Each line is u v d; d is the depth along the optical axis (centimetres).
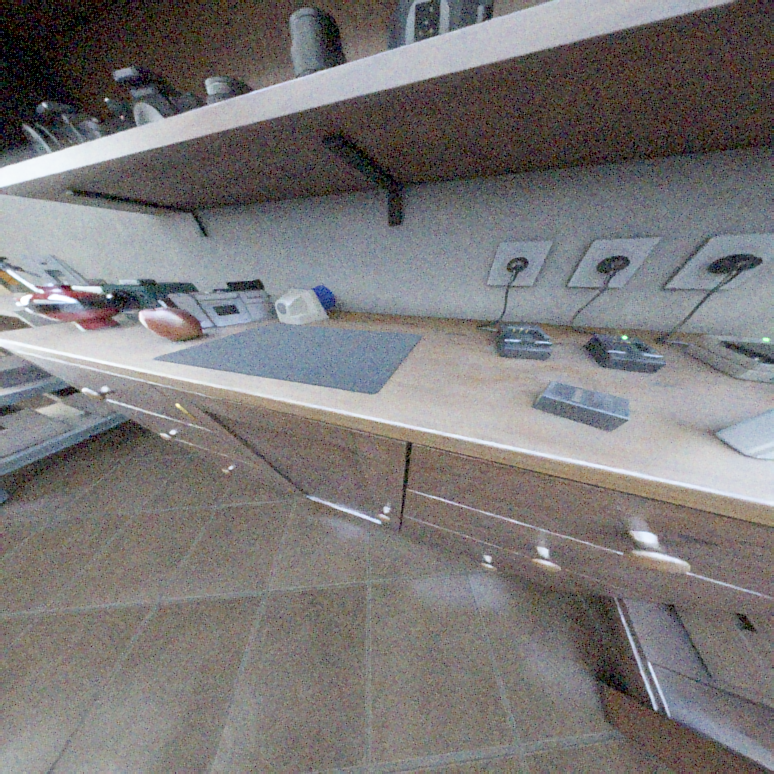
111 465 99.5
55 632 54.3
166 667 49.4
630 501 15.3
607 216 30.8
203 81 32.5
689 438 15.3
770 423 12.9
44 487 89.9
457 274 42.3
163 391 30.8
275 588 61.3
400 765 39.7
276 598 59.5
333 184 33.8
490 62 13.5
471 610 57.1
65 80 37.7
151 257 64.3
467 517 30.9
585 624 54.8
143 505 82.9
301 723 43.3
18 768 39.6
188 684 47.4
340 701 45.4
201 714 44.2
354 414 18.1
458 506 28.4
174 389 28.6
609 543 22.1
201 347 32.1
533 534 27.4
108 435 117.0
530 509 21.8
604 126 19.8
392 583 62.1
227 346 32.4
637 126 19.9
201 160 25.6
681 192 27.4
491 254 38.3
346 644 52.2
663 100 16.7
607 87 15.4
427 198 35.3
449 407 18.8
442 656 50.5
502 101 16.6
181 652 51.3
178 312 33.0
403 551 68.9
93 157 25.6
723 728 35.2
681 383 22.1
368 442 21.8
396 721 43.4
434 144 22.6
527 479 17.5
